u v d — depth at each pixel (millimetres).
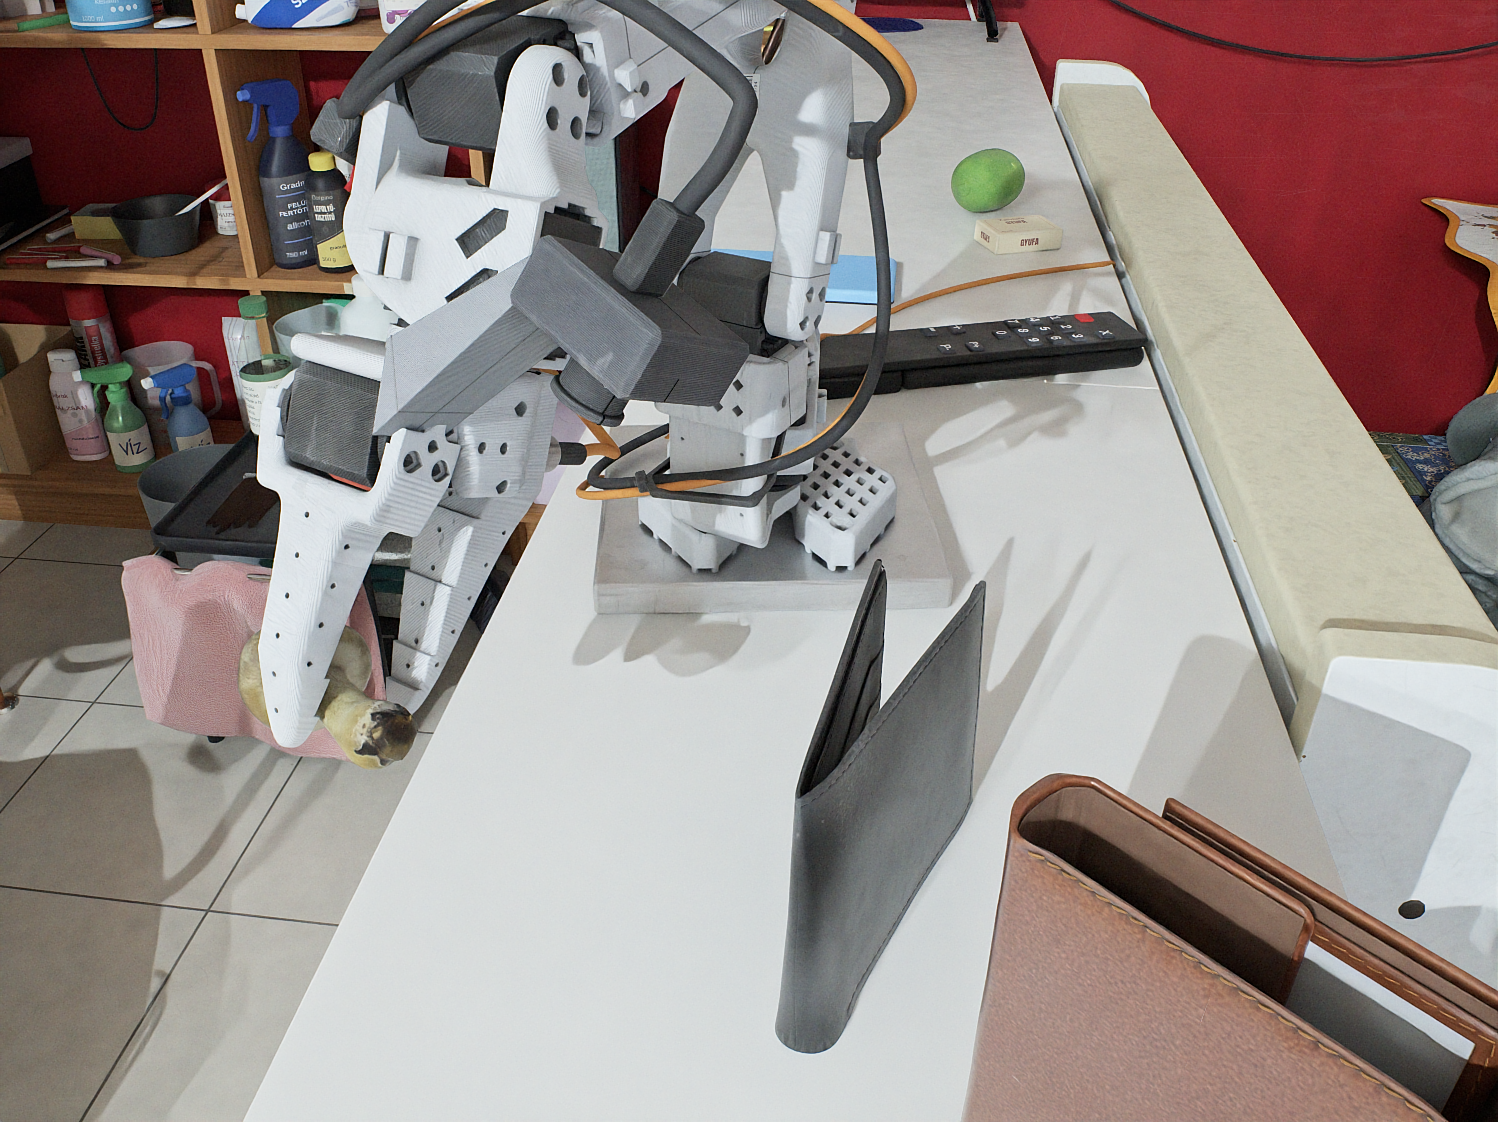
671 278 253
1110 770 439
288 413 307
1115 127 1130
